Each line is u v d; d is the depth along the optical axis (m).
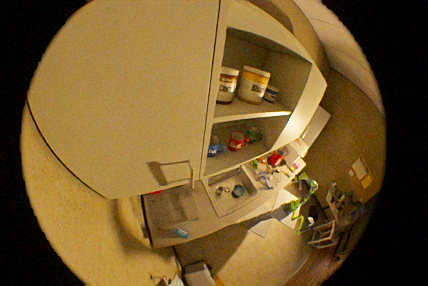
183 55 0.138
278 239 1.120
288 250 0.893
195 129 0.266
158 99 0.178
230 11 0.114
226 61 0.425
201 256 1.019
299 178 0.715
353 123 0.595
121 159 0.231
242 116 0.316
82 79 0.079
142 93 0.157
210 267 0.861
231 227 1.382
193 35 0.117
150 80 0.148
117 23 0.052
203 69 0.169
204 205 0.860
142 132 0.210
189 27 0.104
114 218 0.337
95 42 0.053
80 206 0.160
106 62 0.089
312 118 1.075
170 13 0.076
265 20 0.110
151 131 0.219
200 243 1.178
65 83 0.056
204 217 0.782
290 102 0.421
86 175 0.201
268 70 0.474
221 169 0.516
